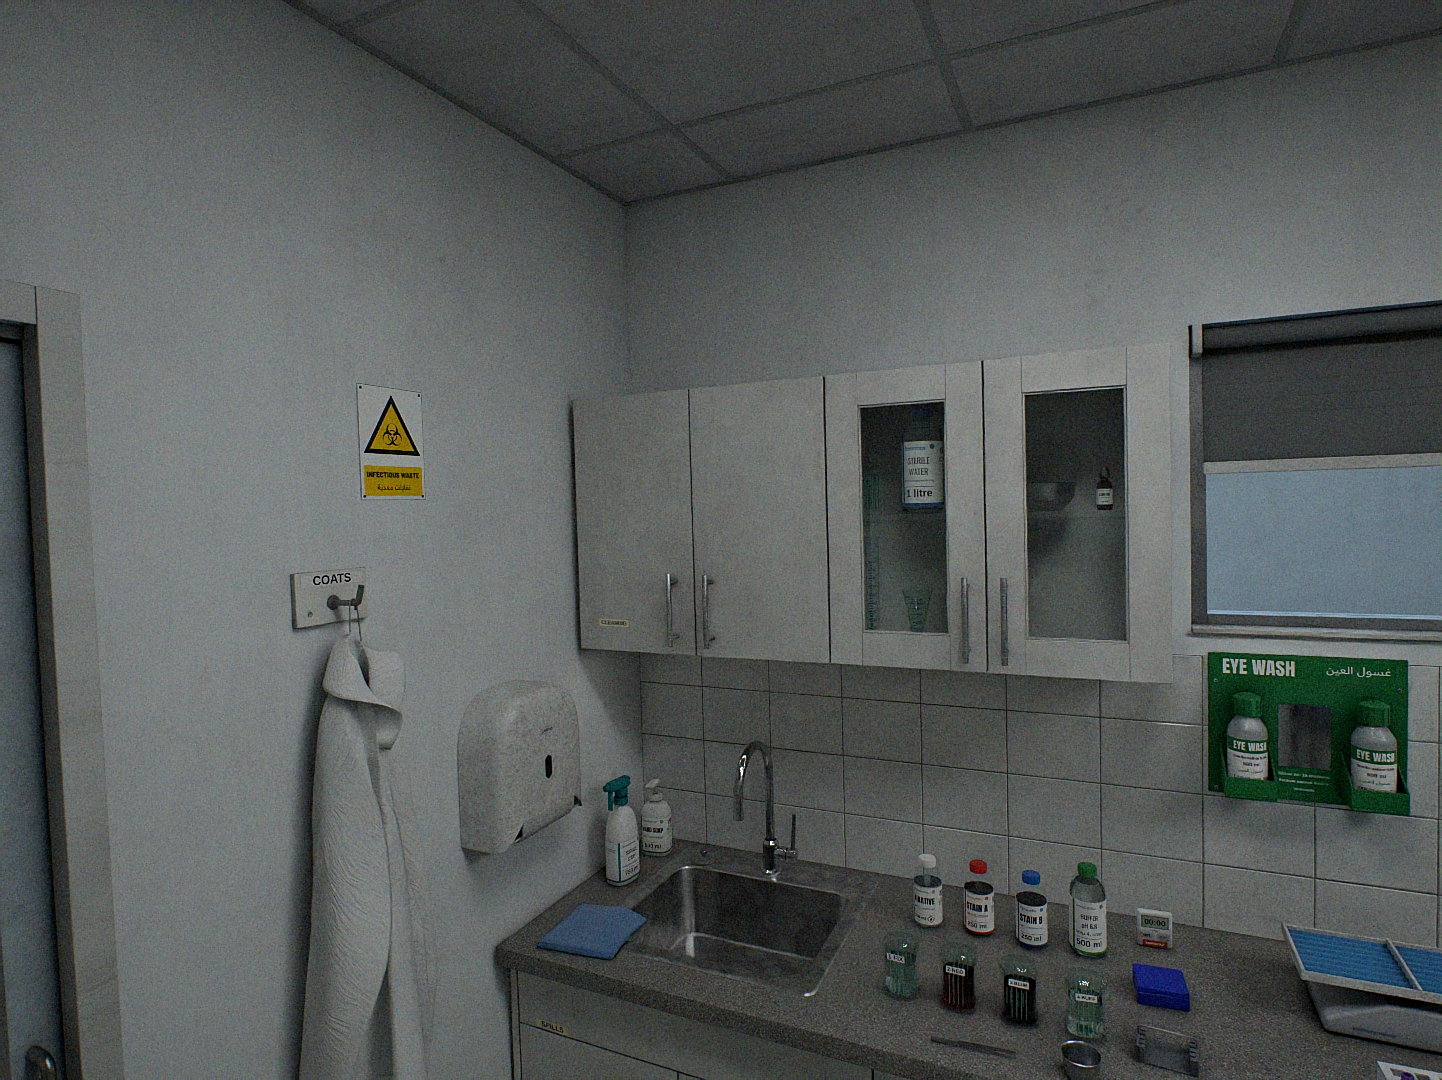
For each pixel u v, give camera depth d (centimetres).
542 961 165.9
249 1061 122.8
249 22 124.7
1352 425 158.4
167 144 113.5
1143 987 145.2
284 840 128.7
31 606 101.6
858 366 197.8
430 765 157.1
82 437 102.7
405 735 151.5
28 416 100.3
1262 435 164.9
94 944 103.1
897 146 190.5
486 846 161.1
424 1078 133.9
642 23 139.6
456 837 163.1
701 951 197.8
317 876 126.1
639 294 223.2
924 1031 140.0
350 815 126.5
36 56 99.2
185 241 115.7
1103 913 160.0
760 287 207.9
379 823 128.7
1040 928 163.6
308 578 131.9
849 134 184.1
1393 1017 131.4
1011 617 155.3
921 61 154.1
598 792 209.2
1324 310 157.4
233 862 121.1
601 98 164.8
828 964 160.7
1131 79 162.6
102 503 105.6
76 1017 101.4
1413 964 137.8
